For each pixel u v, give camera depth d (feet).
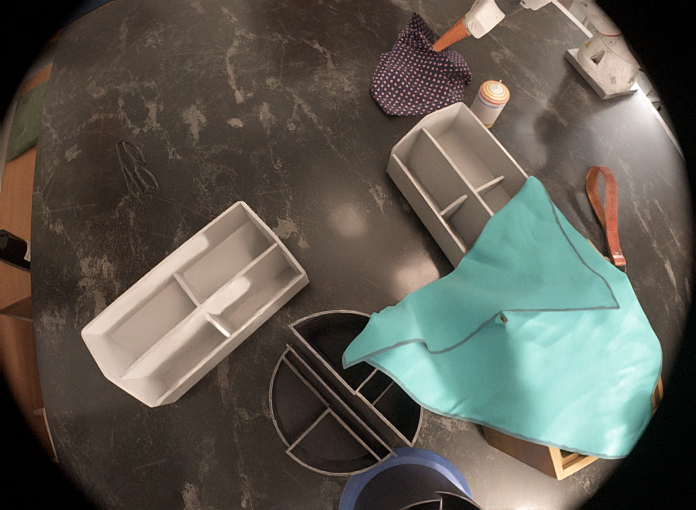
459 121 1.459
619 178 1.669
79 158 1.724
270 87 1.885
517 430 0.822
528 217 1.207
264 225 1.176
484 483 1.163
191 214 1.586
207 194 1.626
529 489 1.145
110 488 1.137
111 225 1.568
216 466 1.193
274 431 1.244
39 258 1.504
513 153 1.716
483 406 0.925
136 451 1.202
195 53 2.015
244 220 1.325
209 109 1.830
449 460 1.200
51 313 1.403
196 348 1.344
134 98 1.880
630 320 0.912
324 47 2.013
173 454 1.204
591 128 1.796
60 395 1.269
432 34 1.859
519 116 1.813
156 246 1.526
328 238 1.538
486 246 1.231
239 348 1.360
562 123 1.802
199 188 1.639
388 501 0.875
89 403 1.264
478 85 1.898
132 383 1.077
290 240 1.535
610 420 0.815
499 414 0.874
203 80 1.918
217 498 1.148
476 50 2.019
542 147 1.734
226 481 1.173
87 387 1.288
